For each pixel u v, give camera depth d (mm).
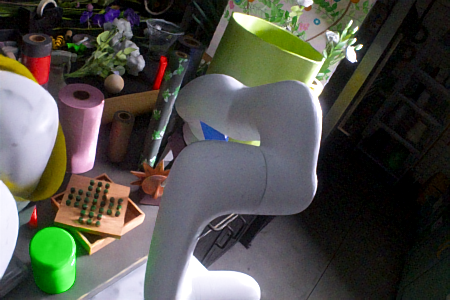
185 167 296
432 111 3147
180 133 604
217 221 973
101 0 1602
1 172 159
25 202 219
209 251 1232
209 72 752
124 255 578
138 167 763
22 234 512
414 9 1055
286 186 324
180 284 333
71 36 1187
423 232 2529
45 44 490
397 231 2663
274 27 819
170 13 4628
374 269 2135
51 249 418
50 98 188
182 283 337
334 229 2321
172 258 313
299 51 818
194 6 1758
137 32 1482
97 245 546
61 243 433
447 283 1411
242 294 402
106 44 1070
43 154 181
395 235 2598
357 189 2946
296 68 647
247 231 1800
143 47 1358
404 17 980
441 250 1658
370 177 3274
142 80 1120
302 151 329
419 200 3249
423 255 1961
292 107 330
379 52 1082
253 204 316
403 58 3093
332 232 2284
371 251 2287
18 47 1110
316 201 2512
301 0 995
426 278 1668
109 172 725
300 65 644
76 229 541
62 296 464
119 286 609
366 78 1149
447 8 2712
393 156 3294
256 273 1733
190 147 308
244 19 770
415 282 1766
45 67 522
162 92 628
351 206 2667
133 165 777
